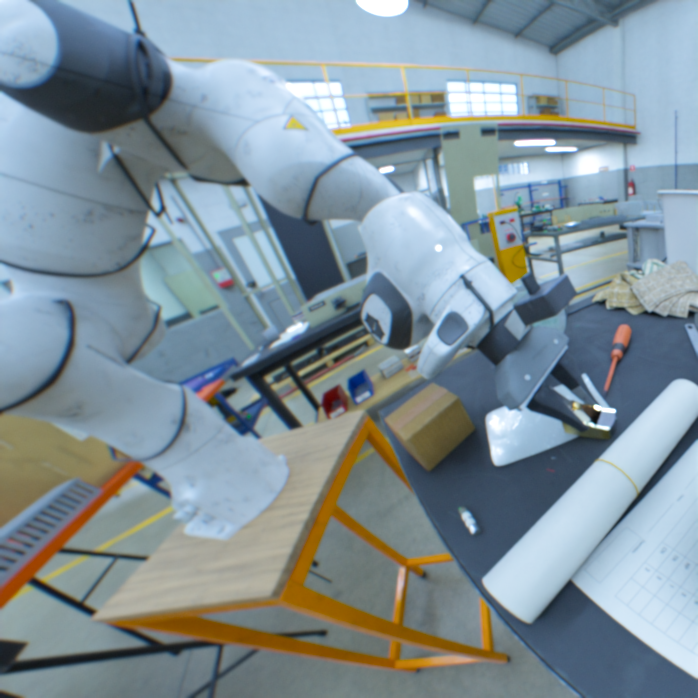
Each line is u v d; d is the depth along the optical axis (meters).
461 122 3.530
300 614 0.516
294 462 0.304
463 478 0.291
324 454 0.333
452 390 0.427
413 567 0.755
